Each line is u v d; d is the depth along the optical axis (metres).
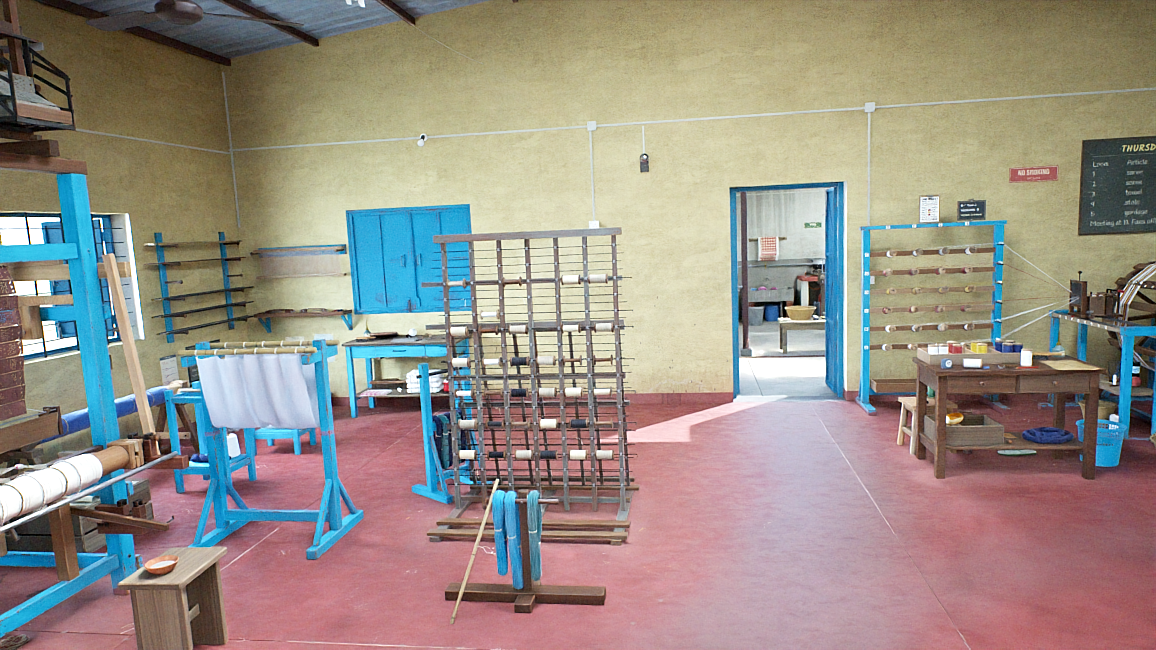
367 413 7.459
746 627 3.194
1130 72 6.348
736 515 4.424
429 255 7.490
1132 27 6.299
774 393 7.522
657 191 7.059
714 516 4.425
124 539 3.740
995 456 5.277
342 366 7.774
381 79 7.297
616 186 7.108
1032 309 6.720
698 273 7.109
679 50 6.855
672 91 6.914
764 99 6.806
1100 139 6.437
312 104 7.433
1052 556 3.719
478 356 4.526
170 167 6.766
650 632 3.189
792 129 6.807
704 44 6.816
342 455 6.036
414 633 3.268
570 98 7.058
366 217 7.532
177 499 5.157
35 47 3.297
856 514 4.358
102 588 3.844
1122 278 6.240
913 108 6.634
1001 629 3.090
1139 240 6.516
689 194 7.020
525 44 7.050
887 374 6.983
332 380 7.812
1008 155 6.575
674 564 3.820
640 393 7.352
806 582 3.567
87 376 3.612
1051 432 4.888
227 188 7.589
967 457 5.283
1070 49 6.390
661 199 7.064
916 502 4.498
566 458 4.510
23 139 3.279
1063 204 6.564
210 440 4.368
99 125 5.966
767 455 5.535
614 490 4.942
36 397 5.335
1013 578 3.514
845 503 4.534
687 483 5.012
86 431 5.764
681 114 6.931
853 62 6.654
